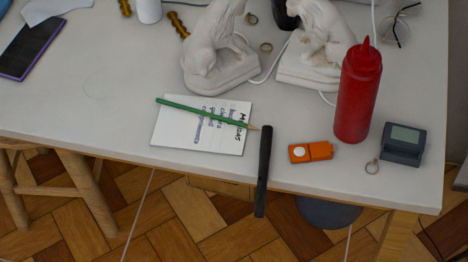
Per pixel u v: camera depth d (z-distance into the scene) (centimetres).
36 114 97.7
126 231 167.7
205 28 89.6
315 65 96.2
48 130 95.6
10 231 168.8
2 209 173.2
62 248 165.3
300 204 162.1
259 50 103.2
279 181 88.5
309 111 95.3
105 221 160.0
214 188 171.1
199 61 92.0
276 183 89.1
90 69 102.7
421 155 87.4
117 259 162.8
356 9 108.0
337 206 150.4
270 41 104.3
